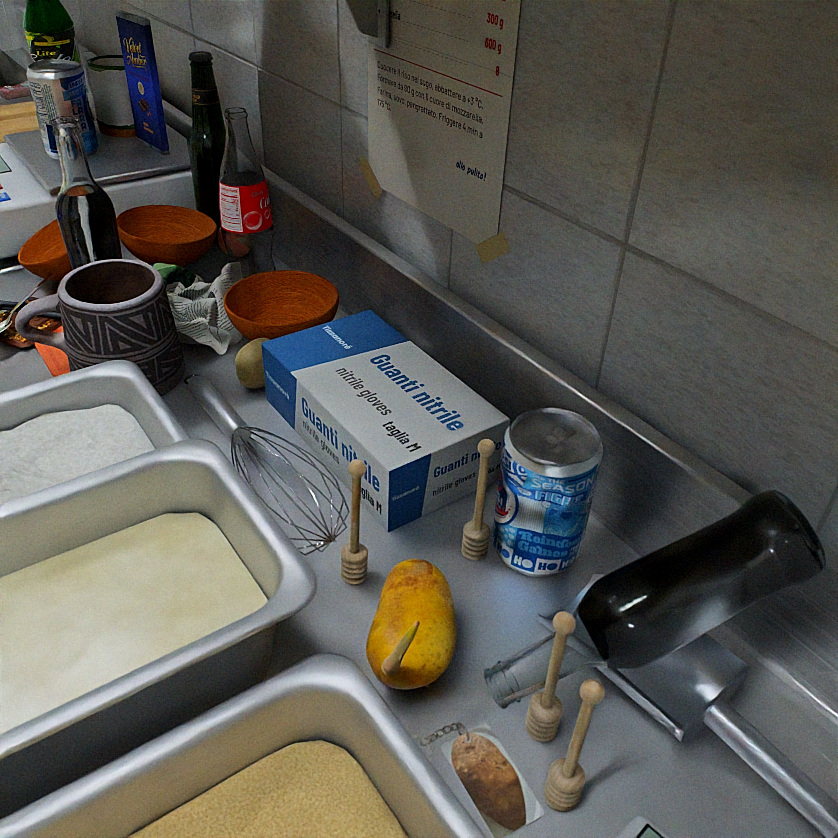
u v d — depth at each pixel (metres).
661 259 0.538
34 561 0.503
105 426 0.650
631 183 0.537
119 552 0.511
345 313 0.891
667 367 0.566
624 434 0.579
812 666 0.503
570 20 0.533
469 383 0.731
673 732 0.462
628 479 0.592
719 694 0.472
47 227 0.946
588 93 0.542
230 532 0.520
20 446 0.626
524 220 0.641
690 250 0.515
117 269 0.746
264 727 0.429
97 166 1.013
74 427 0.650
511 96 0.603
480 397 0.656
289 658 0.521
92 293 0.749
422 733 0.480
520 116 0.605
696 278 0.520
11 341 0.810
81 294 0.738
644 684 0.512
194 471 0.533
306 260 0.938
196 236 0.997
